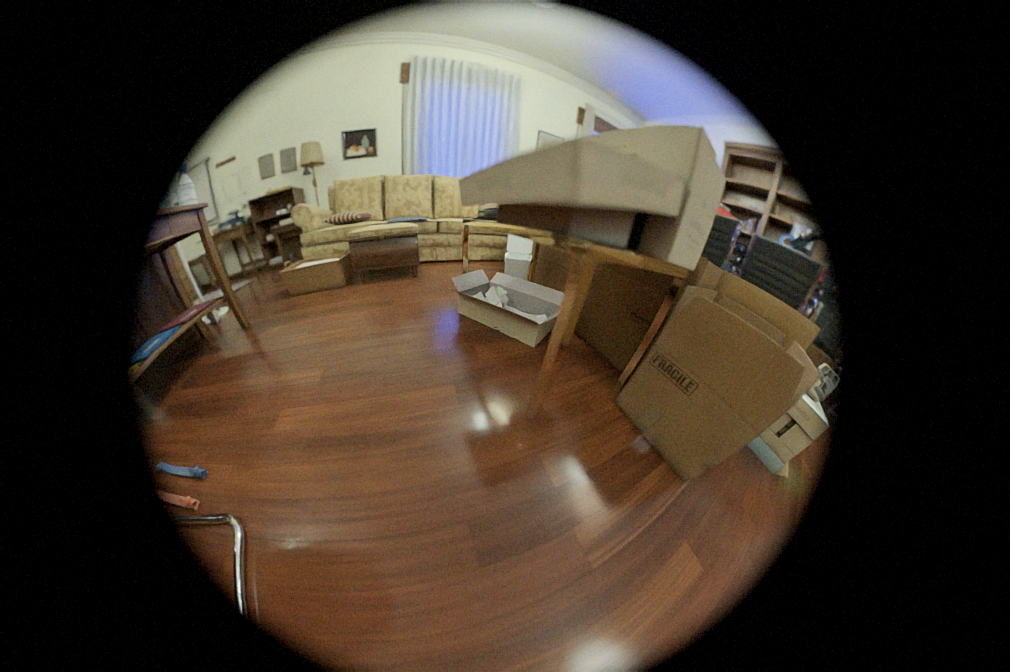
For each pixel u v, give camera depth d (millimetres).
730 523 211
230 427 326
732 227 598
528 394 564
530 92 1627
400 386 551
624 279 574
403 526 277
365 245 1089
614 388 598
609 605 165
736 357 225
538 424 484
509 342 768
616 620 141
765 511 186
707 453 279
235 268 1770
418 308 955
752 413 196
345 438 399
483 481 364
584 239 217
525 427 476
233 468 253
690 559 188
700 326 287
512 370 642
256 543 164
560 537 276
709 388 282
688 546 210
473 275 952
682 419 342
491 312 803
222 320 798
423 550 249
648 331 491
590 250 234
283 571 150
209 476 207
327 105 1101
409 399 518
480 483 361
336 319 837
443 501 325
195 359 484
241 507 200
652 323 475
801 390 116
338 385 525
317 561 189
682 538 228
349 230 1298
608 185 130
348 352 651
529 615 170
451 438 439
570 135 2170
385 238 1111
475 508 320
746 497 243
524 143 2176
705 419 289
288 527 216
